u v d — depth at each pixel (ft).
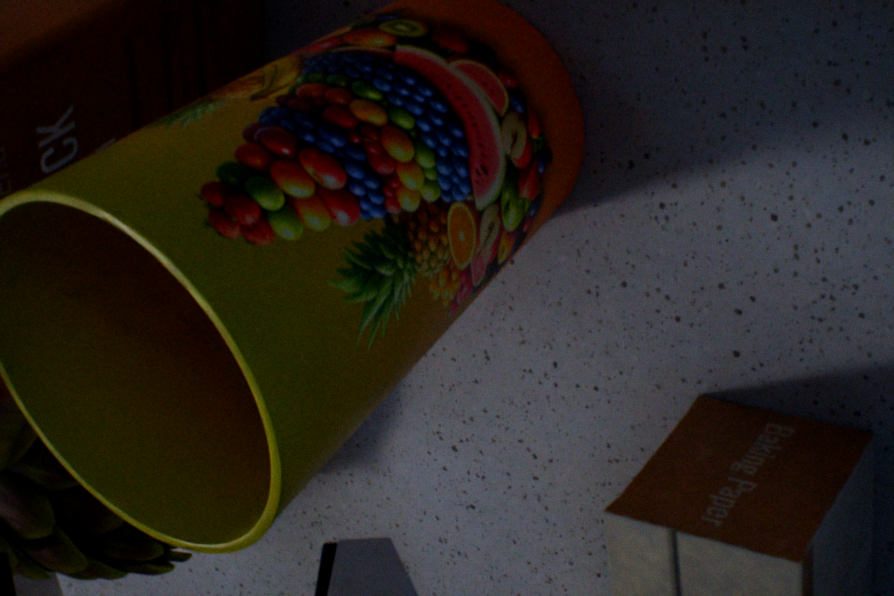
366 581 0.536
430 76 0.975
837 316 1.047
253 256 0.807
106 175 0.819
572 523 1.335
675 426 1.198
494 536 1.410
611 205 1.116
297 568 1.649
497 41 1.036
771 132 1.000
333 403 0.851
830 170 0.988
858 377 1.064
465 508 1.413
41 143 1.029
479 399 1.319
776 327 1.085
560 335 1.219
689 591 1.045
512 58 1.034
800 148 0.993
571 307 1.196
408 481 1.443
